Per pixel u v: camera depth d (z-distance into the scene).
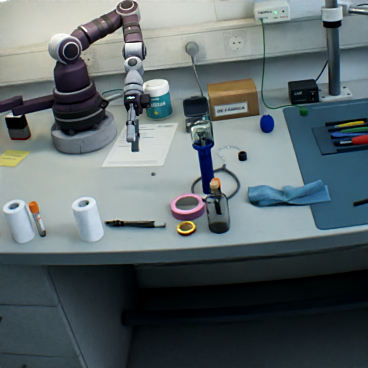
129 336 1.447
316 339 1.350
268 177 0.977
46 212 0.966
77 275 1.086
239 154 1.052
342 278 1.574
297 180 0.949
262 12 1.235
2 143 1.301
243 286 1.629
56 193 1.031
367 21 1.250
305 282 1.592
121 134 1.259
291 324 1.427
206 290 1.638
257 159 1.049
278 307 1.326
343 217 0.812
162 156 1.122
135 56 1.128
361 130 1.067
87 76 1.204
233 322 1.478
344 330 1.360
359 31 1.262
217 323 1.485
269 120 1.139
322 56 1.348
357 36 1.267
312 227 0.807
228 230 0.839
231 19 1.333
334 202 0.857
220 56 1.317
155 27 1.358
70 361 1.013
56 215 0.952
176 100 1.417
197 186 0.987
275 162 1.026
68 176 1.093
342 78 1.365
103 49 1.337
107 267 1.327
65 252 0.840
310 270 1.603
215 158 1.081
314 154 1.025
